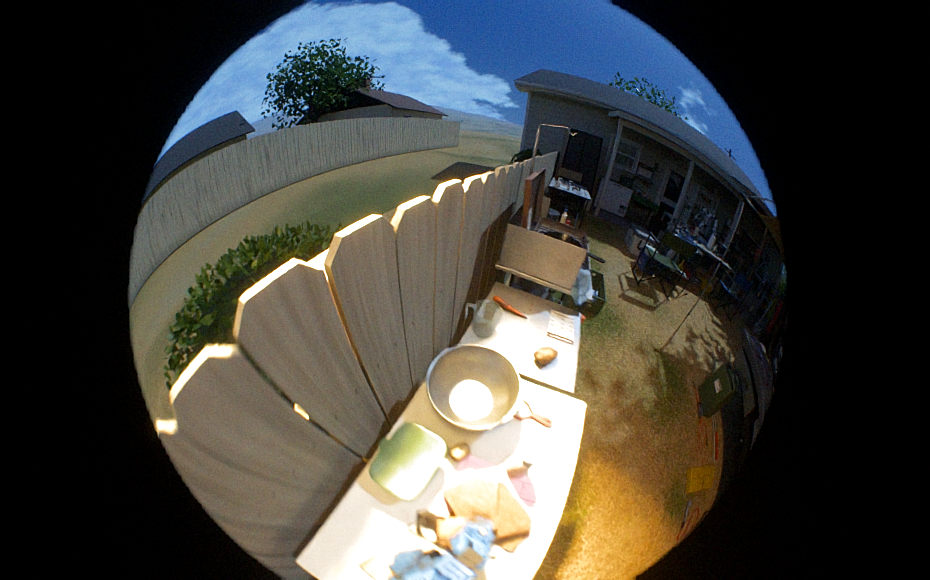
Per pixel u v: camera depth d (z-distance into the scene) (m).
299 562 0.167
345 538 0.273
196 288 0.432
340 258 0.287
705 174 3.283
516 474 0.410
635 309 2.150
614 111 3.255
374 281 0.378
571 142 4.355
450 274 0.710
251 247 0.750
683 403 1.230
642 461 0.943
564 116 4.687
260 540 0.137
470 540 0.203
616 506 0.758
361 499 0.359
